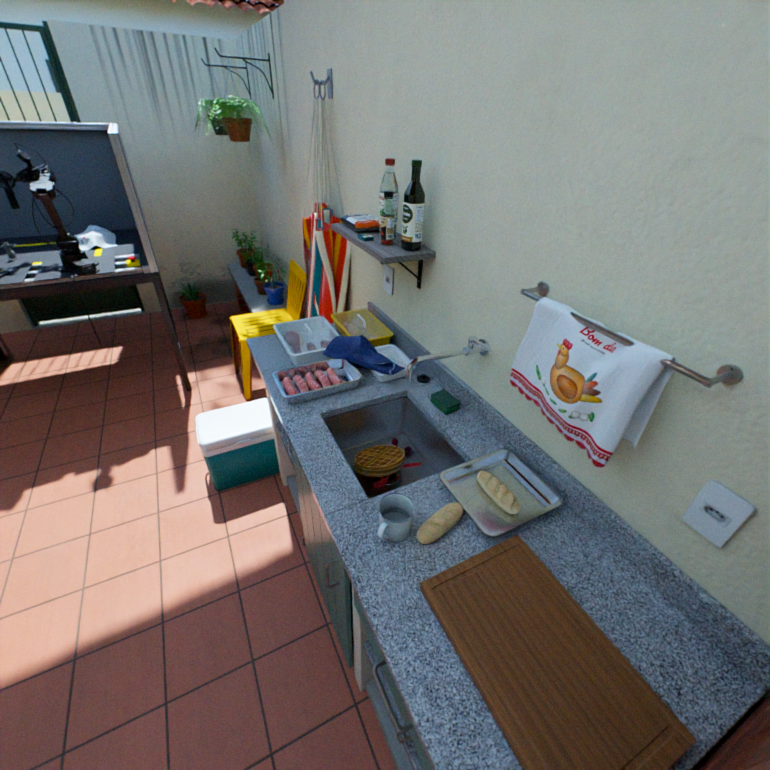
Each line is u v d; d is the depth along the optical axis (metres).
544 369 0.933
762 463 0.659
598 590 0.865
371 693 1.383
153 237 3.680
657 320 0.756
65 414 2.660
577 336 0.833
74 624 1.595
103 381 2.990
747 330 0.635
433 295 1.436
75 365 3.157
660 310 0.747
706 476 0.742
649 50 0.666
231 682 1.453
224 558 1.852
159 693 1.419
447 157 1.190
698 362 0.709
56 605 1.653
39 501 2.077
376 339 1.667
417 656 0.747
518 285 1.054
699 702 0.703
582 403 0.833
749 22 0.552
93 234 2.765
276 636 1.586
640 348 0.722
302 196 2.543
